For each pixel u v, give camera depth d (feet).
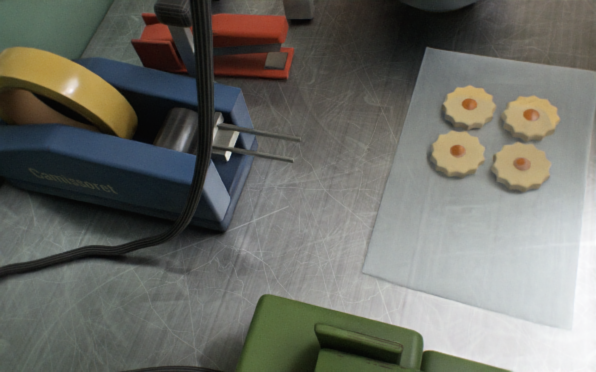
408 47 1.505
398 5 1.586
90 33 1.674
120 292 1.244
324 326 0.784
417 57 1.484
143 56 1.516
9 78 1.087
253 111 1.458
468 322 1.124
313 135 1.397
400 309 1.152
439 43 1.499
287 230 1.273
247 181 1.352
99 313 1.225
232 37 1.409
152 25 1.521
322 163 1.352
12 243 1.340
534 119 1.310
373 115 1.406
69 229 1.342
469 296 1.147
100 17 1.707
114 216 1.345
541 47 1.450
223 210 1.216
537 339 1.095
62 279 1.277
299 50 1.546
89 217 1.352
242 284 1.219
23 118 1.276
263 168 1.365
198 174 0.910
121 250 1.244
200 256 1.265
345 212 1.278
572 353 1.076
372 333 0.891
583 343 1.083
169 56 1.496
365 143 1.367
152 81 1.194
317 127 1.408
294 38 1.571
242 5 1.662
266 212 1.302
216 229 1.262
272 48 1.440
